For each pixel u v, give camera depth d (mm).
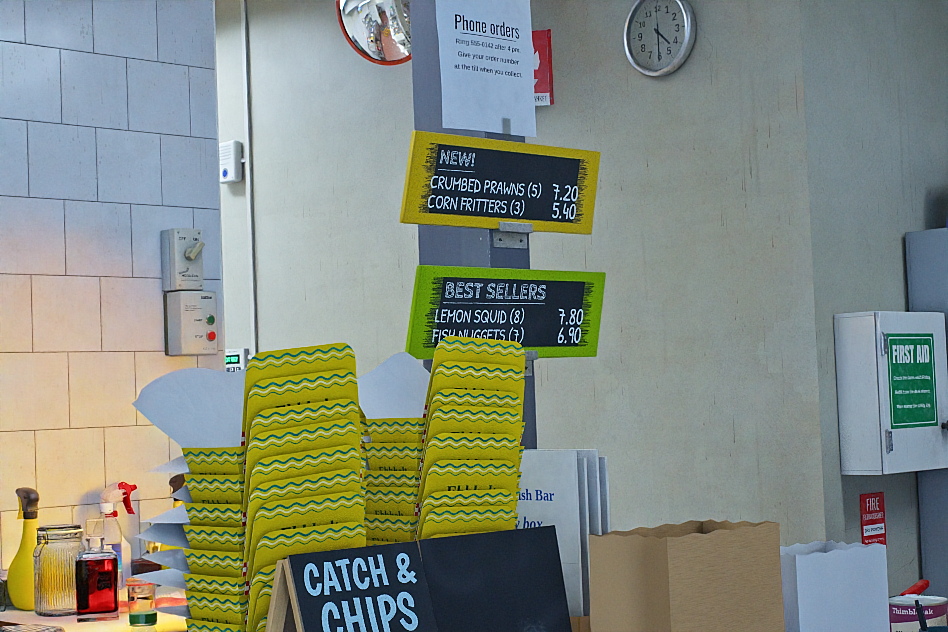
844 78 4626
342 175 5921
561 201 2880
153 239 4544
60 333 4328
